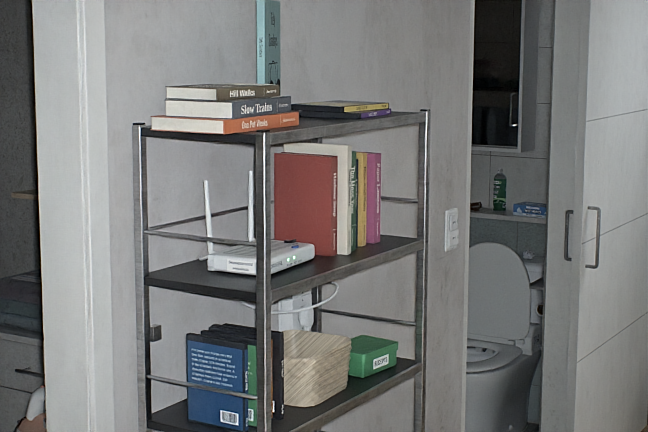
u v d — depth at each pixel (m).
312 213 2.410
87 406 2.148
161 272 2.239
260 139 2.018
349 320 2.966
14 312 3.773
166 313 2.322
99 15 2.068
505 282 5.028
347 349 2.422
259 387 2.089
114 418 2.213
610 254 4.625
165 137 2.129
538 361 5.204
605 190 4.501
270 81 2.317
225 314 2.497
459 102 3.425
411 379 3.304
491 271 5.059
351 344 2.586
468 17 3.429
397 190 3.133
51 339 2.173
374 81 2.974
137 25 2.176
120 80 2.148
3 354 3.766
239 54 2.461
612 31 4.412
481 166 5.494
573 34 4.291
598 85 4.323
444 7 3.286
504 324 5.041
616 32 4.454
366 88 2.941
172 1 2.257
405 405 3.285
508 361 4.826
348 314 2.724
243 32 2.467
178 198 2.325
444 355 3.483
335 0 2.777
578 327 4.359
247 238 2.544
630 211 4.811
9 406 3.783
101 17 2.073
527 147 5.258
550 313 4.480
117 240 2.178
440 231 3.387
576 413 4.424
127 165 2.185
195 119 2.050
